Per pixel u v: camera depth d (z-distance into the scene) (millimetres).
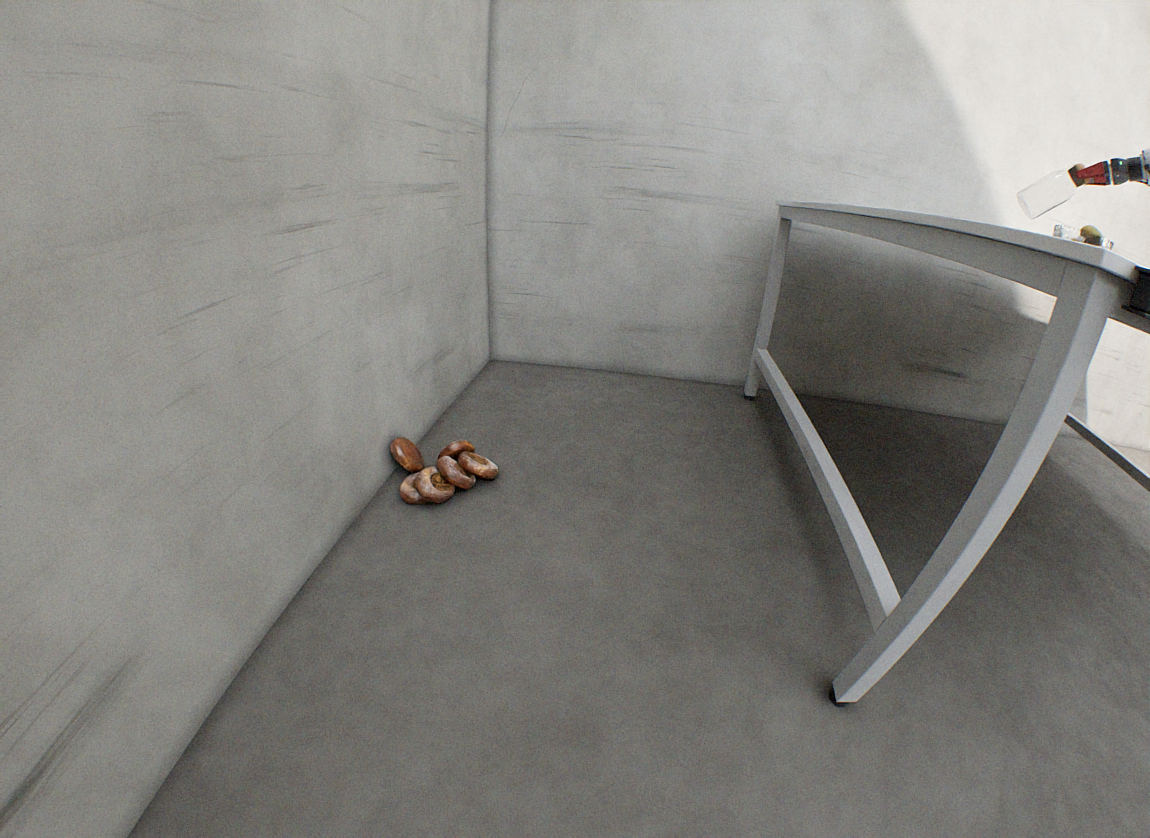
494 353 1894
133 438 414
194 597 513
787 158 1299
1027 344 1359
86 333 332
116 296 364
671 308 1662
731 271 1546
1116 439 1395
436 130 1078
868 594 581
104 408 368
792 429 1077
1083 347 252
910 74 1021
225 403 575
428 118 1019
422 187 1080
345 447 927
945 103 1031
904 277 1396
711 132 1312
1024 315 1309
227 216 511
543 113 1377
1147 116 703
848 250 1406
